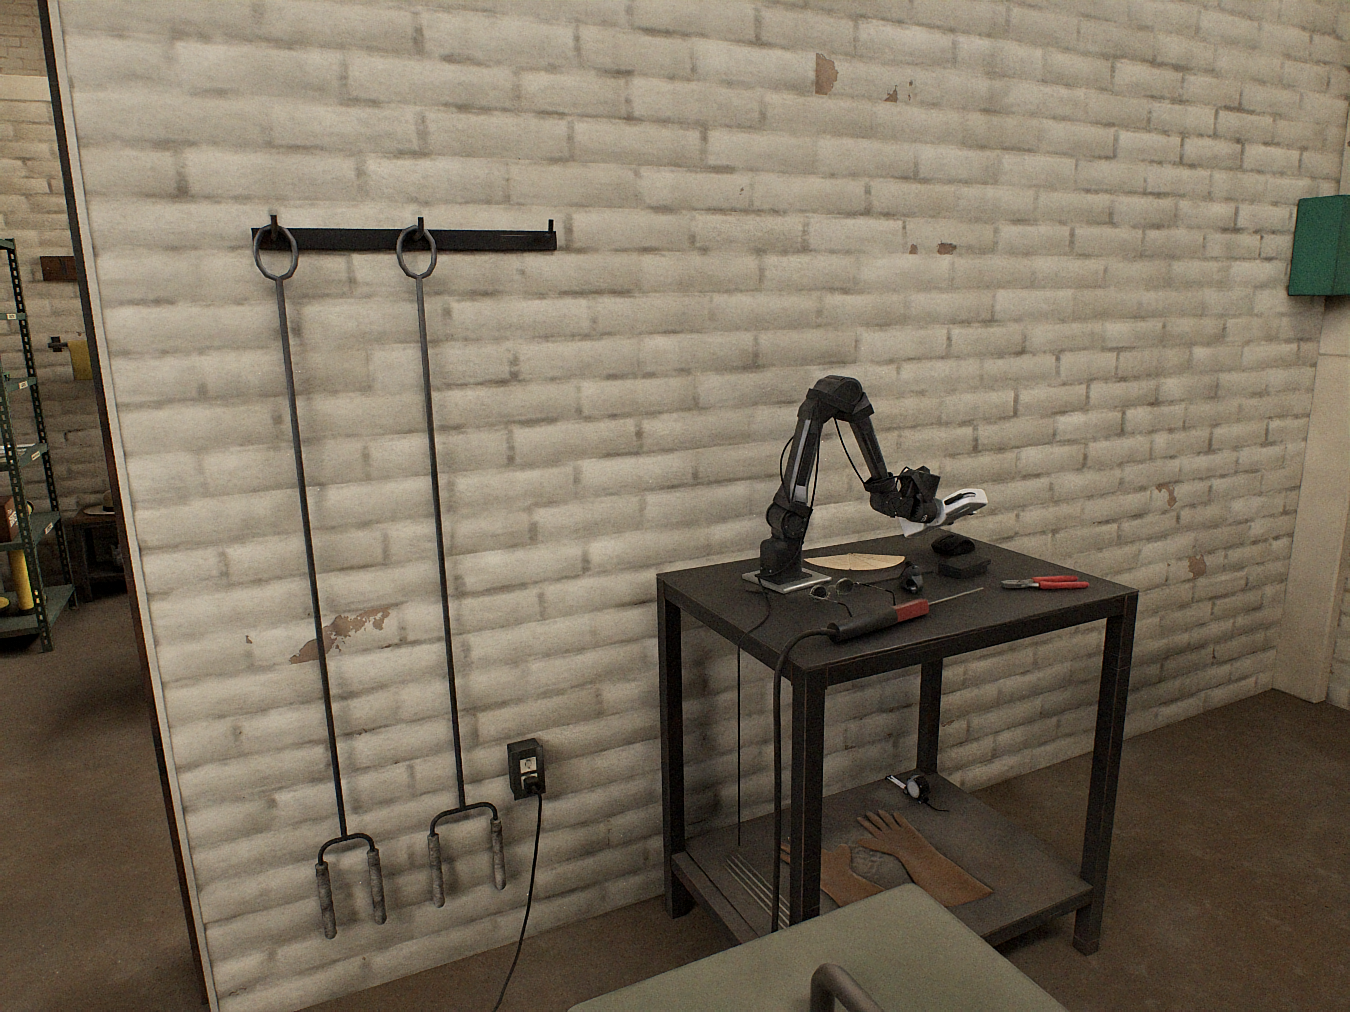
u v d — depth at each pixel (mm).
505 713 1896
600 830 2059
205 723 1639
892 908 760
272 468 1599
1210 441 2778
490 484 1784
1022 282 2296
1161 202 2465
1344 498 2927
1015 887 1897
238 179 1487
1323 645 3043
